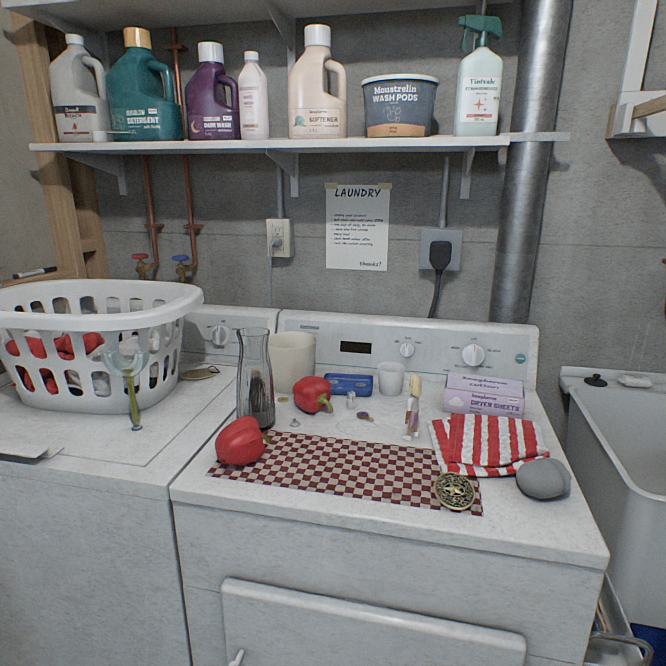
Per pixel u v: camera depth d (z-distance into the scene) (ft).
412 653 2.398
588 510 2.348
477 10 3.727
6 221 4.241
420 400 3.509
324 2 3.580
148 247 5.081
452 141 3.302
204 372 3.957
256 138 3.753
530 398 3.545
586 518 2.292
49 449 2.751
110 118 4.152
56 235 4.732
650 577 2.963
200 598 2.761
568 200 4.046
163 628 2.902
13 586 3.104
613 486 3.131
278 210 4.563
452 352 3.821
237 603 2.564
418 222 4.378
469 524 2.250
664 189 3.866
